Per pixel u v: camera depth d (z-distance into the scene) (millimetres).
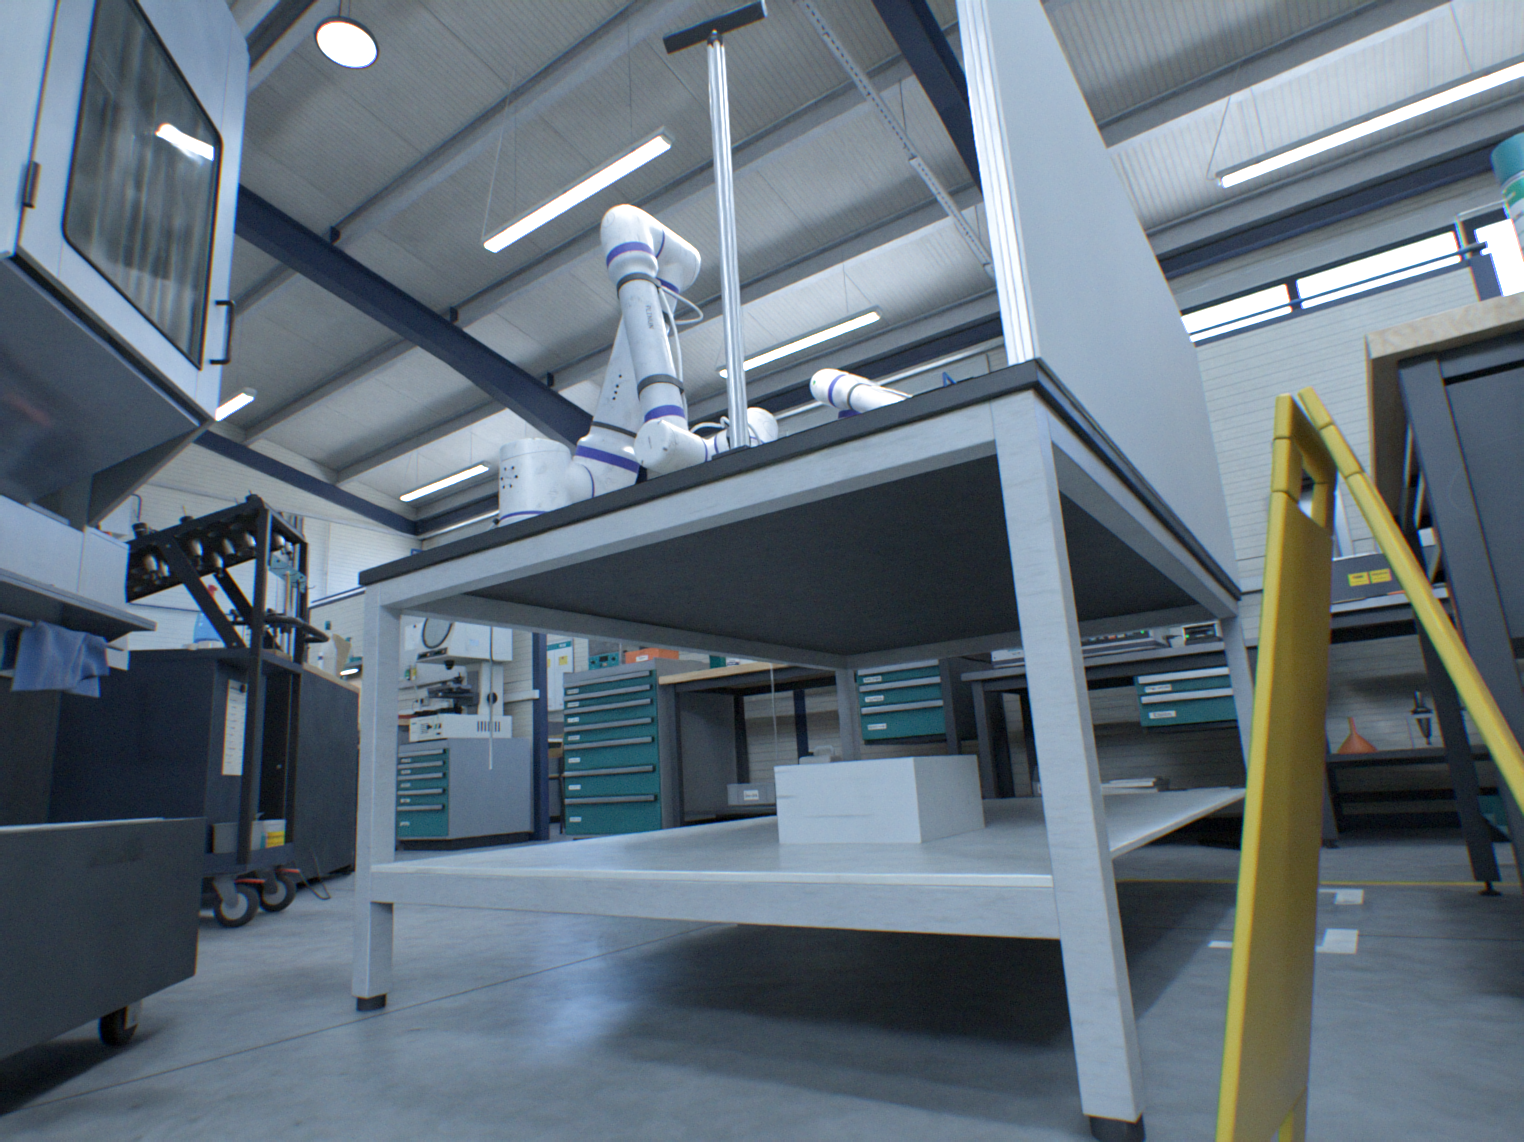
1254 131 5928
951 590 2067
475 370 8211
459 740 5798
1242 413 3943
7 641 1814
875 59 5604
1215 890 2217
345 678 7379
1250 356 3958
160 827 1372
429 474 11306
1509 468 1149
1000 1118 883
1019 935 884
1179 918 1879
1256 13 5181
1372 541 3583
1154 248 6818
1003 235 1009
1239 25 5255
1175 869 2659
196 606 9674
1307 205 6203
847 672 3101
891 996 1389
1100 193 1573
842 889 1005
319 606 8450
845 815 1424
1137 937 1714
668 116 6091
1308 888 705
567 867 1289
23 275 1496
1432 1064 946
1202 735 3843
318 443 10705
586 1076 1088
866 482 1102
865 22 5379
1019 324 976
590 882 1228
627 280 1913
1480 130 5683
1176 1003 1247
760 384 8946
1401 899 1923
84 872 1174
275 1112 1017
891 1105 936
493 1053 1206
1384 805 3429
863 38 5477
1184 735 3885
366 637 1646
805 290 7677
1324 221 6129
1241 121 5863
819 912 1017
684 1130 902
